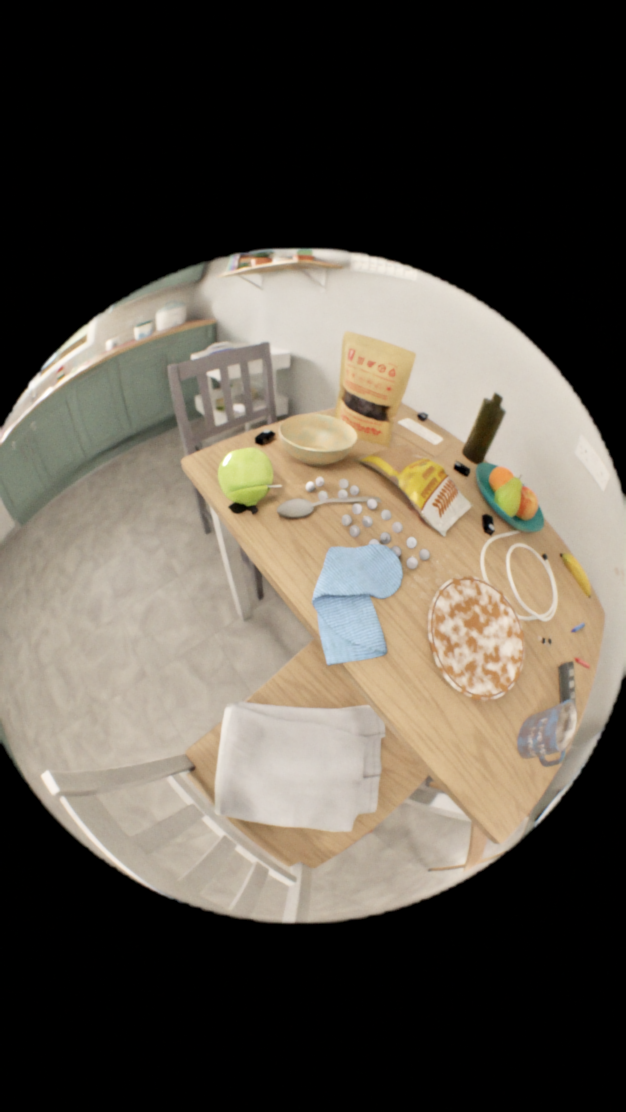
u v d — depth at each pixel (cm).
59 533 134.7
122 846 14.2
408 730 31.4
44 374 79.9
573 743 62.1
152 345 113.3
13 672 86.9
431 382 68.2
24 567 120.5
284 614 119.2
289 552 43.4
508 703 32.7
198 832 71.2
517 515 51.9
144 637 109.4
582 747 35.9
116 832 16.0
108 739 85.2
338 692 60.5
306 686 60.9
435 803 46.9
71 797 14.6
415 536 46.9
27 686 86.2
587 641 38.0
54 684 91.4
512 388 45.5
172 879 14.0
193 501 148.2
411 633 38.1
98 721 88.2
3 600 106.5
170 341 119.3
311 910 47.7
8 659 89.4
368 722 56.1
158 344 115.6
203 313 129.3
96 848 45.8
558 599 43.0
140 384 134.2
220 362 74.0
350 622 37.3
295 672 62.3
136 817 69.0
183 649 108.7
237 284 85.6
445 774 28.1
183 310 113.3
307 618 38.4
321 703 59.2
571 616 41.1
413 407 81.1
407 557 44.5
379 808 46.8
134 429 159.6
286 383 125.2
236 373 95.6
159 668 103.7
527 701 32.6
